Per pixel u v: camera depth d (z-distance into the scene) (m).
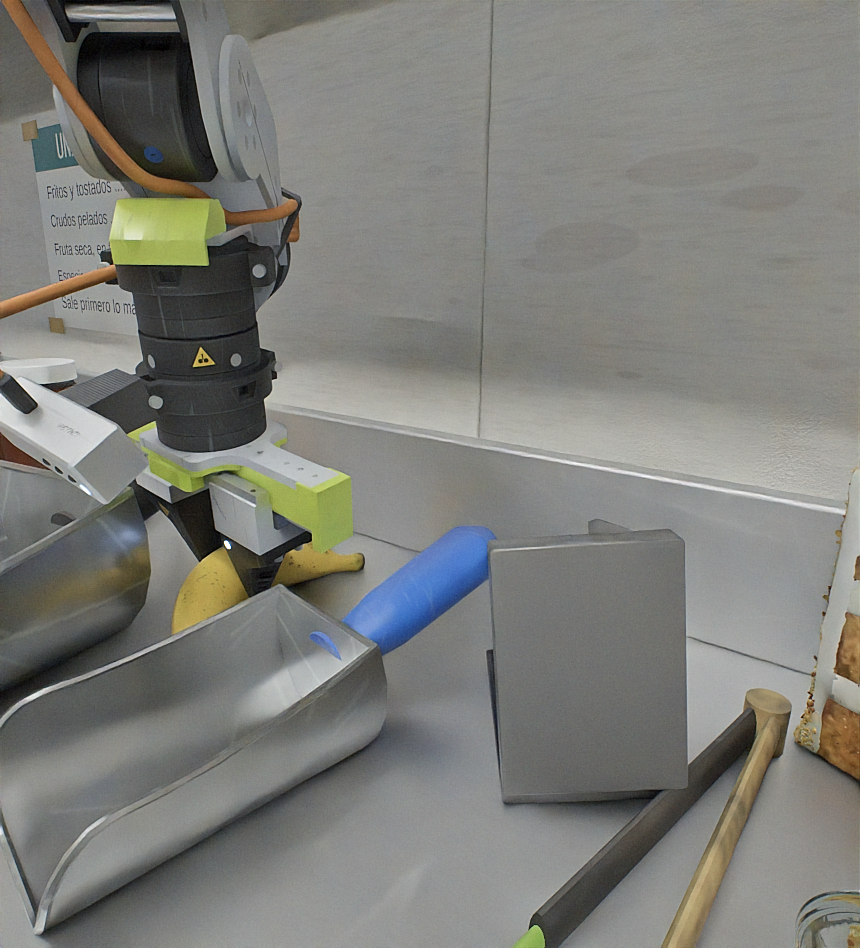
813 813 0.250
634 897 0.216
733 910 0.211
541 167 0.388
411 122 0.436
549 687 0.227
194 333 0.302
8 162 0.787
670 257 0.355
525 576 0.221
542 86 0.378
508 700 0.228
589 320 0.391
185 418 0.320
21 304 0.275
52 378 0.648
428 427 0.483
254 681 0.312
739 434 0.353
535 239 0.400
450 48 0.408
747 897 0.216
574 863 0.228
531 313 0.413
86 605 0.327
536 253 0.402
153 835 0.204
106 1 0.263
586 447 0.409
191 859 0.229
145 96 0.259
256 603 0.308
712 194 0.336
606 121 0.360
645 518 0.373
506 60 0.388
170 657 0.287
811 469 0.336
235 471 0.335
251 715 0.303
